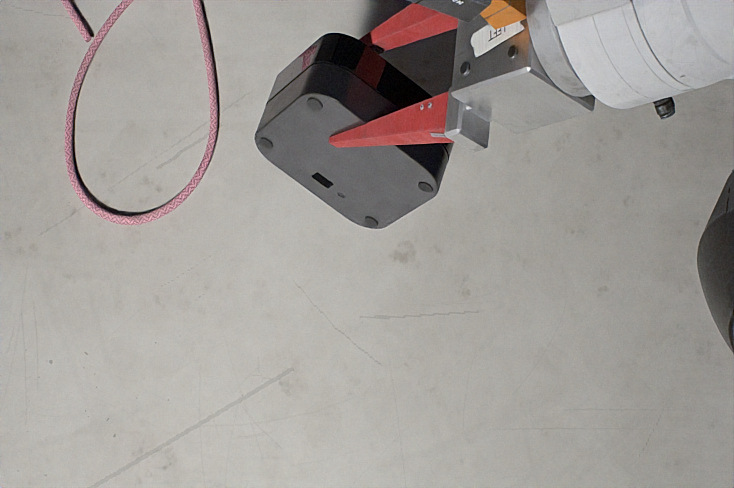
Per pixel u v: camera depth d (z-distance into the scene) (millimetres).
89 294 1078
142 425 1053
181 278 1082
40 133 1112
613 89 784
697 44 745
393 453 1048
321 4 1141
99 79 1123
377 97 929
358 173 967
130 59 1128
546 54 804
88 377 1062
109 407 1056
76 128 1113
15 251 1087
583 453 1049
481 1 779
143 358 1066
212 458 1047
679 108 1119
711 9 725
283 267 1084
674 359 1067
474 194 1100
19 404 1056
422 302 1078
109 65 1127
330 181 996
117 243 1089
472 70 835
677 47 749
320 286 1081
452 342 1070
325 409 1057
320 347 1069
